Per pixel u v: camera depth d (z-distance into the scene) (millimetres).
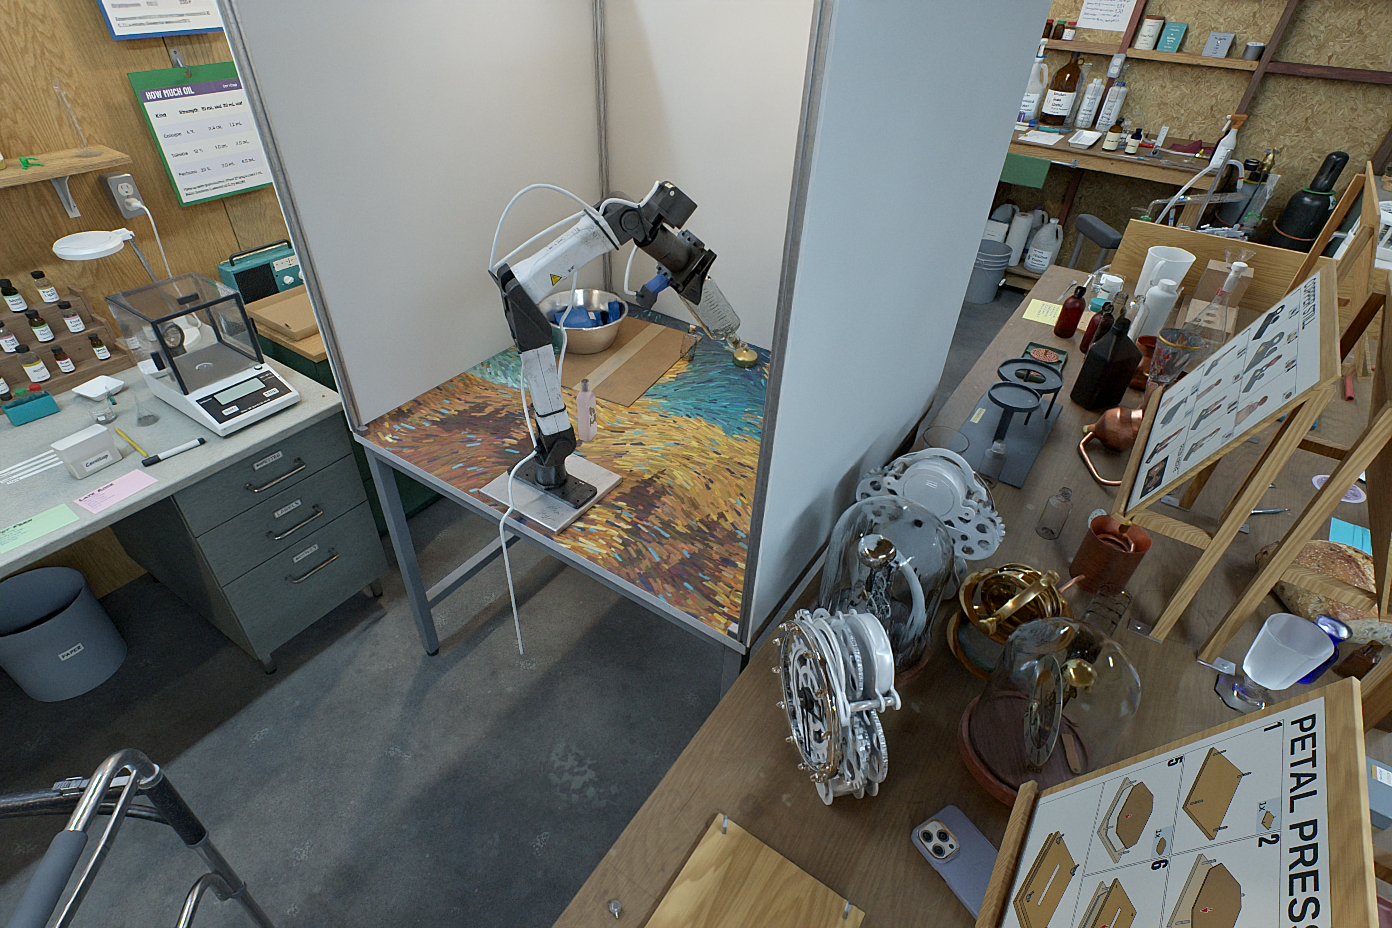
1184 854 541
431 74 1519
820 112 724
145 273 2072
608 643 2233
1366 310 1157
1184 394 1296
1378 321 2084
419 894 1667
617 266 2220
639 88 1876
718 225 1947
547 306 2032
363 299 1578
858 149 831
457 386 1848
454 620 2281
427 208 1628
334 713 2015
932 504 1162
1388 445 997
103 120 1875
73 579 2054
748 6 1625
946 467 1138
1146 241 2292
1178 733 1066
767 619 1269
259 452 1764
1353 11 3365
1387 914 885
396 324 1673
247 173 2167
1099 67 3958
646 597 1338
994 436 1604
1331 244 3682
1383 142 3481
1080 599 1264
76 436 1575
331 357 1557
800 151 755
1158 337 1541
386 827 1780
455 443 1659
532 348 1285
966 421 1678
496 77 1655
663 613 1351
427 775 1885
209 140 2056
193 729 1966
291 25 1269
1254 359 1137
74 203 1884
